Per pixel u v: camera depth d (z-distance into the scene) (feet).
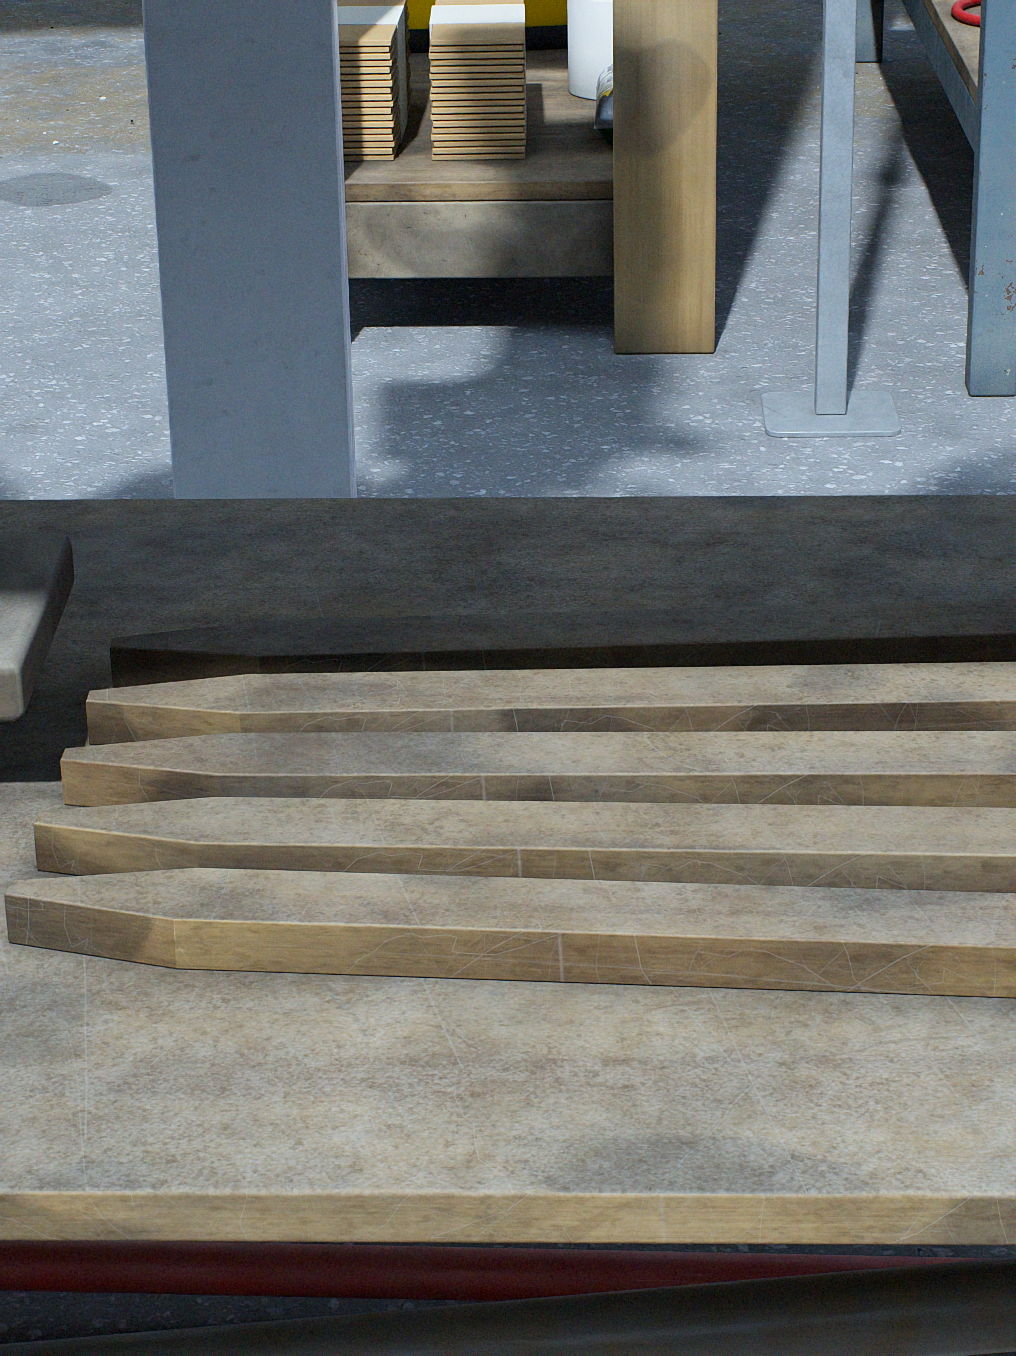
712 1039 3.057
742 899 3.208
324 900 3.223
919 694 3.713
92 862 3.413
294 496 5.484
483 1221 2.814
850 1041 3.048
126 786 3.571
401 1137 2.893
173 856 3.377
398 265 8.738
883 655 3.900
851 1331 3.566
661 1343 3.584
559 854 3.334
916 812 3.400
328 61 5.178
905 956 3.117
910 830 3.357
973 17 9.070
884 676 3.768
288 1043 3.065
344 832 3.378
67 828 3.406
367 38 8.776
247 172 5.248
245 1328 3.666
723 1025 3.083
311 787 3.533
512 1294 4.243
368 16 9.084
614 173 8.486
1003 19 7.853
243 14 5.141
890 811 3.403
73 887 3.263
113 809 3.445
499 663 3.886
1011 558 4.324
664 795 3.521
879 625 3.927
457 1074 3.001
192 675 3.900
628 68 8.366
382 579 4.291
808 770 3.510
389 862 3.353
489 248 8.708
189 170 5.242
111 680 3.962
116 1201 2.819
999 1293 3.557
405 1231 2.821
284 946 3.190
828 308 7.962
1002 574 4.265
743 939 3.129
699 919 3.167
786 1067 3.002
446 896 3.227
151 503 4.612
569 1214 2.807
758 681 3.760
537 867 3.343
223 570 4.336
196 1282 4.254
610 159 8.860
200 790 3.545
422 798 3.533
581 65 9.620
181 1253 4.262
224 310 5.343
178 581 4.298
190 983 3.187
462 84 8.790
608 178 8.639
